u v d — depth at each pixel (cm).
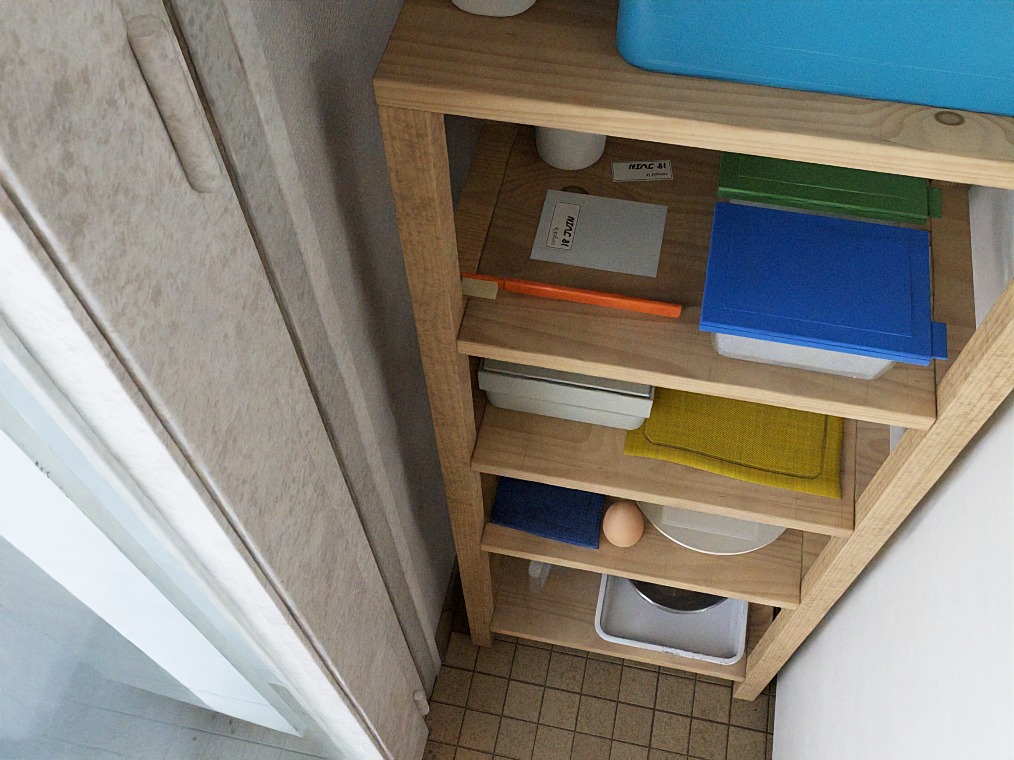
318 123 56.8
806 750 110.0
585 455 88.1
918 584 81.4
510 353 70.8
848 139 47.9
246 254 49.9
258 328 53.1
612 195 78.3
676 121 49.0
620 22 49.4
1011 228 73.9
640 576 103.0
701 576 102.5
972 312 71.4
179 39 39.9
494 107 50.7
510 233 76.3
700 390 69.7
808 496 85.5
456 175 96.9
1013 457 66.3
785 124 48.5
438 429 83.7
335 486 73.0
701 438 88.7
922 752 74.0
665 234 76.0
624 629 129.6
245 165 46.7
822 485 85.8
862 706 91.5
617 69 51.0
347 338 69.6
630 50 49.8
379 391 81.1
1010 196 75.2
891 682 84.2
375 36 64.5
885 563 91.8
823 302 64.7
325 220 60.8
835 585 94.3
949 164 47.7
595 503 106.7
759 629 129.6
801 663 119.9
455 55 51.8
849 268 66.2
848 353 63.8
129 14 35.9
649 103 49.5
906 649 81.7
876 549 85.7
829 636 108.3
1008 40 44.6
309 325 59.6
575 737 132.2
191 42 39.9
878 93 48.5
